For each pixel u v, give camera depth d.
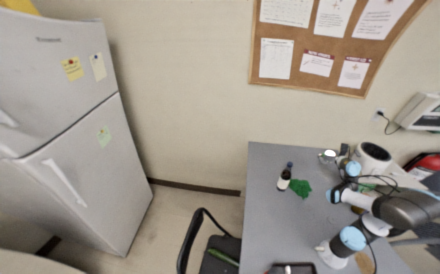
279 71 1.057
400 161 1.294
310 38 0.903
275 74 1.073
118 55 1.142
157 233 1.492
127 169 1.296
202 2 0.888
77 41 0.712
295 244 0.753
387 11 0.770
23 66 0.547
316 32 0.876
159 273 1.203
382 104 1.045
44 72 0.599
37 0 0.997
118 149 1.169
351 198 0.575
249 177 1.113
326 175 1.108
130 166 1.337
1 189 0.750
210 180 1.772
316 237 0.771
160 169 1.798
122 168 1.230
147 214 1.647
